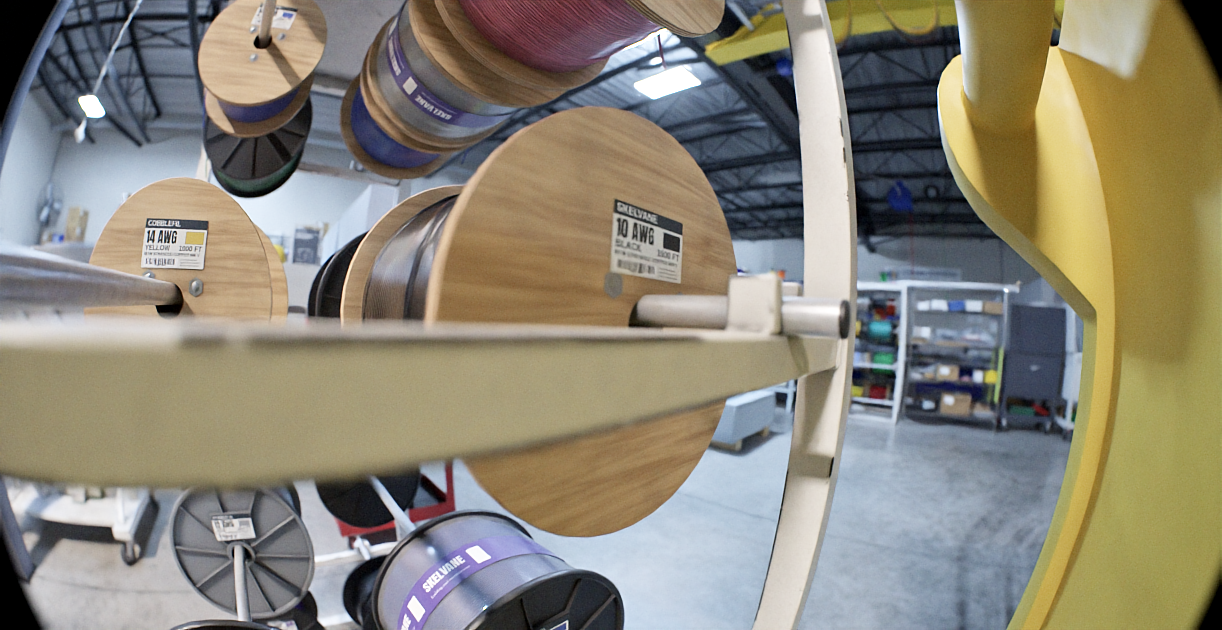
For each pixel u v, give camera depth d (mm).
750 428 3335
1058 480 1670
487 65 339
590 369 92
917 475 2362
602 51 352
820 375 298
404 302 227
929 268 8923
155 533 760
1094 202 145
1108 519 101
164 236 181
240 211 239
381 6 574
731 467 2787
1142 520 60
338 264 509
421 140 505
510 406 76
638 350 104
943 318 8676
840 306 168
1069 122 149
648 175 246
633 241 238
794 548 302
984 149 216
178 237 193
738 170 7478
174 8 1244
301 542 452
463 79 372
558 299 199
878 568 1353
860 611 1096
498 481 178
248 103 332
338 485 714
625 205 231
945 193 6487
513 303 180
